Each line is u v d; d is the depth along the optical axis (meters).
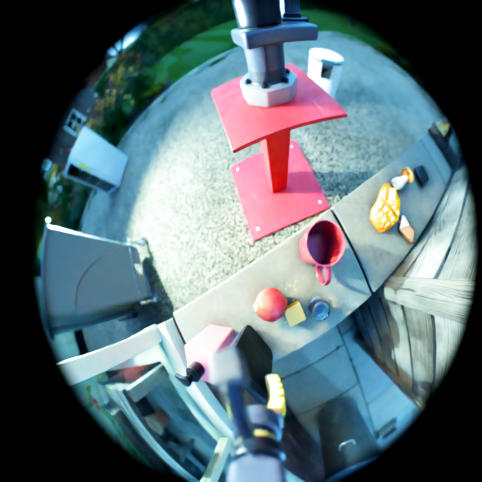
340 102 0.813
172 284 0.920
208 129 1.030
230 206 0.888
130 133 1.487
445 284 0.091
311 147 0.823
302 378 0.749
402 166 0.282
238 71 1.118
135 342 0.266
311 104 0.259
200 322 0.366
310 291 0.318
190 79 1.335
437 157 0.222
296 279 0.328
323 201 0.760
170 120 1.211
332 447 0.302
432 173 0.236
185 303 0.881
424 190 0.251
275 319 0.269
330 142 0.799
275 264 0.343
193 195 0.963
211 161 0.968
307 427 0.647
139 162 1.234
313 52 0.451
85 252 0.421
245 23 0.097
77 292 0.309
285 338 0.316
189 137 1.070
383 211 0.260
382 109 0.713
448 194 0.185
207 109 1.085
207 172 0.962
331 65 0.440
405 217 0.260
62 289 0.222
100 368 0.128
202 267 0.881
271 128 0.271
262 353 0.270
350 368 0.680
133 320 0.993
